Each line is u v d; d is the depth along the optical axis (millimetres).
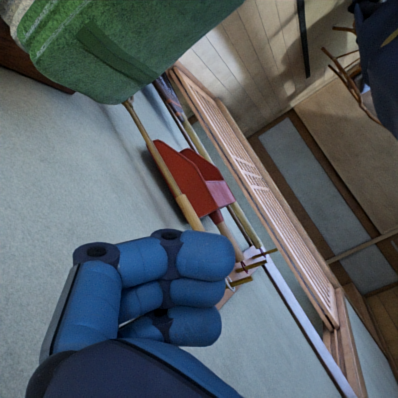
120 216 571
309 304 2882
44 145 503
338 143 4426
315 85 4275
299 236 2852
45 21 374
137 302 107
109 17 377
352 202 4406
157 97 1249
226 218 1121
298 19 2616
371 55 188
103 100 517
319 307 2023
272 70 3215
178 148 1105
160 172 779
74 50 395
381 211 4264
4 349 294
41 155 484
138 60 468
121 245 99
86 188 533
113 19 382
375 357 2219
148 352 53
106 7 366
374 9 198
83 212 492
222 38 2329
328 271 2817
